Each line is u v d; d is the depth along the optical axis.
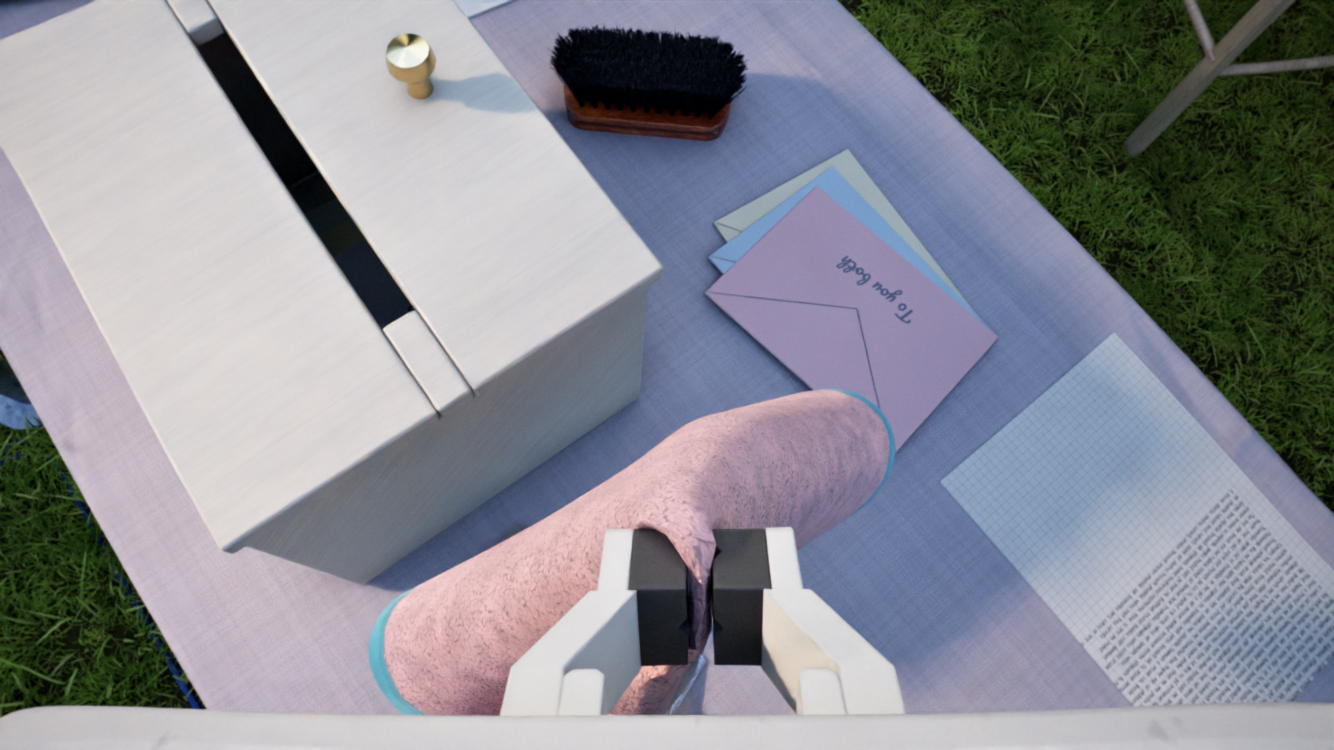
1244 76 1.595
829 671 0.123
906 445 0.552
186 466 0.330
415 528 0.474
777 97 0.632
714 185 0.606
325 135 0.380
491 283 0.362
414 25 0.401
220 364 0.344
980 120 1.483
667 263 0.584
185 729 0.108
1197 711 0.106
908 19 1.592
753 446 0.196
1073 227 1.470
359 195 0.371
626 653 0.142
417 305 0.357
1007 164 1.477
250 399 0.340
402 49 0.364
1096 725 0.105
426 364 0.349
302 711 0.481
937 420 0.559
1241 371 1.397
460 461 0.426
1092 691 0.510
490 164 0.380
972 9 1.590
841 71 0.643
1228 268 1.444
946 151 0.625
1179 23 1.635
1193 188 1.500
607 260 0.369
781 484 0.202
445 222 0.370
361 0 0.404
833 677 0.122
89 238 0.358
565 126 0.614
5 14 0.618
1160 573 0.535
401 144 0.381
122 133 0.375
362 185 0.373
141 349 0.344
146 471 0.519
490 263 0.365
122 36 0.391
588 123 0.608
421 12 0.404
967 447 0.554
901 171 0.618
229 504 0.327
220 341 0.347
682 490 0.154
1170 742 0.102
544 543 0.184
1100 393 0.571
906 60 1.548
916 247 0.596
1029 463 0.553
